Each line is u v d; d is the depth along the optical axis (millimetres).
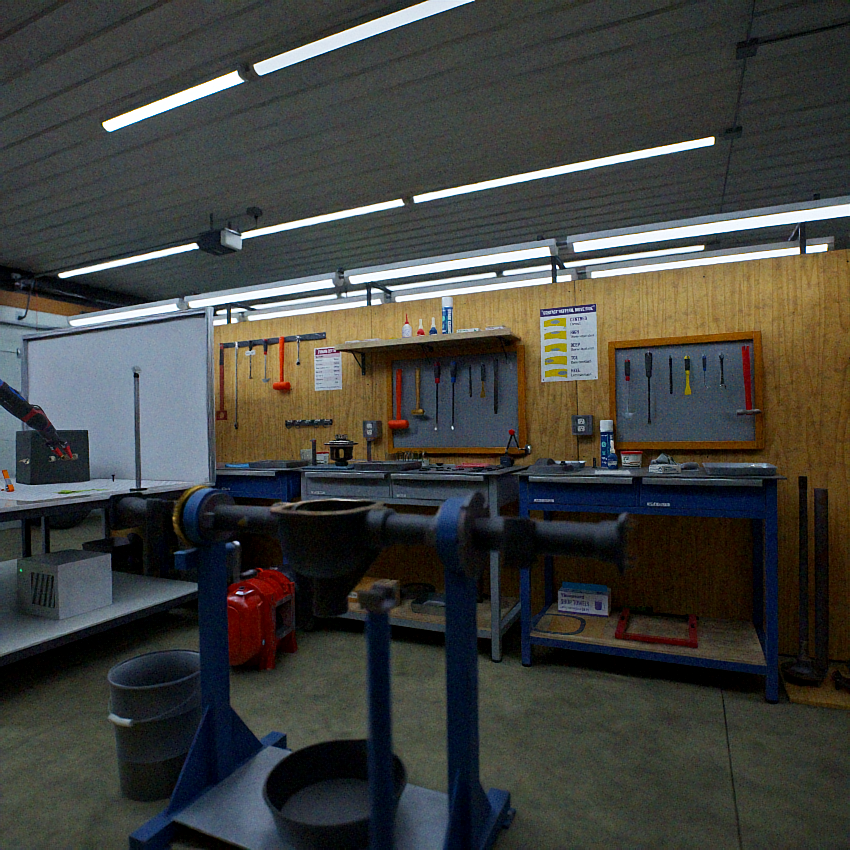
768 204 5346
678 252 6581
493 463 3232
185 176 4541
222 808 1542
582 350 3017
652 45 3048
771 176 4700
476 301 3267
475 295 3269
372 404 3563
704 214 5586
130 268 7071
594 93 3502
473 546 1312
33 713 2214
